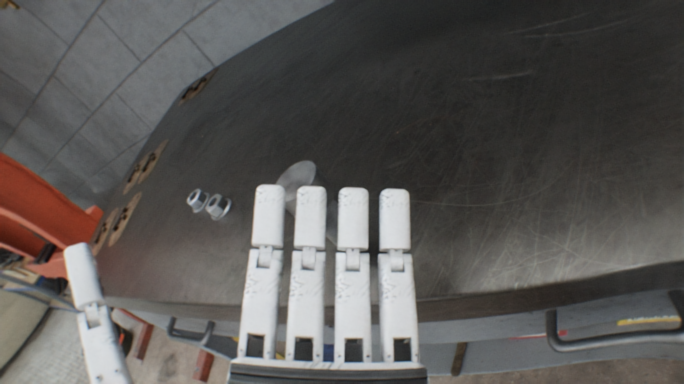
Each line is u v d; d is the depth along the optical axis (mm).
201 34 782
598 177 177
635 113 183
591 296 167
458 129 262
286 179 215
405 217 170
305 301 149
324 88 419
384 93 344
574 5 280
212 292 294
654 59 197
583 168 186
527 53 274
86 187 1526
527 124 229
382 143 298
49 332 2754
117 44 820
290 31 670
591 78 220
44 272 1323
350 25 518
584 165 187
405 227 169
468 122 261
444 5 408
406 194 174
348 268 163
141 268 397
